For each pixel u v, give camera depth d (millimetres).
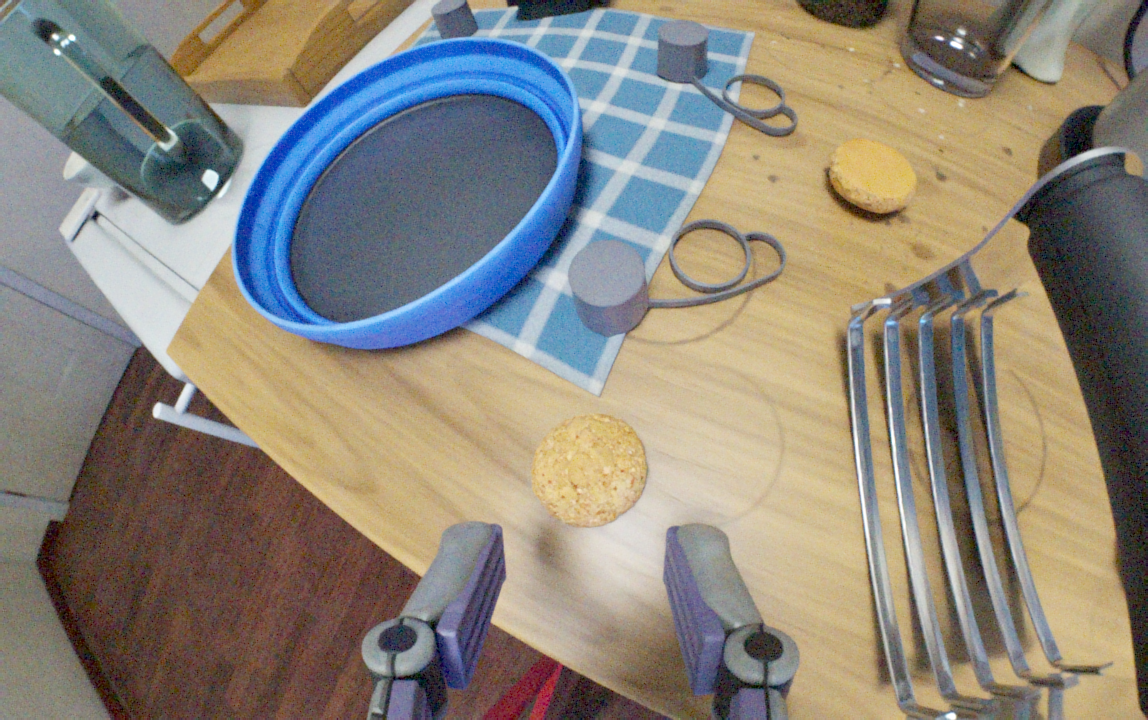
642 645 133
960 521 125
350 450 174
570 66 234
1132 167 52
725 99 201
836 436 145
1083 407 126
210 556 1086
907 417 142
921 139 181
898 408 138
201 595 1047
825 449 144
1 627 805
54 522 1216
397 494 164
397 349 187
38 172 890
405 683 54
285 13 411
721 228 178
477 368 177
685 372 162
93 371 1303
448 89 231
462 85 228
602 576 143
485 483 161
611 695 827
